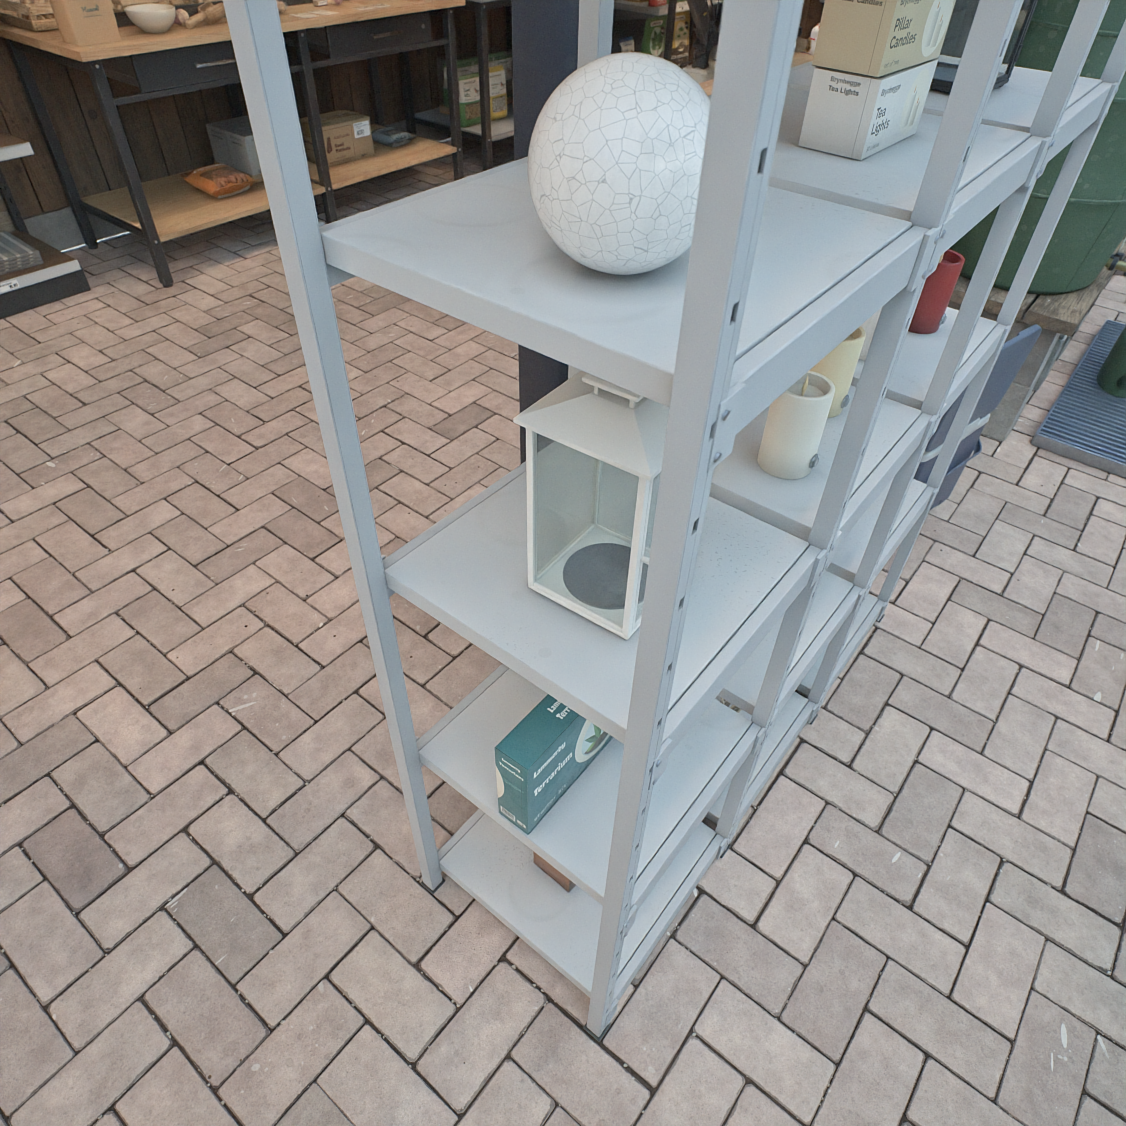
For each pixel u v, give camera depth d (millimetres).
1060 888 1447
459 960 1322
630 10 5319
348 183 3644
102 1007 1255
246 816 1503
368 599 888
